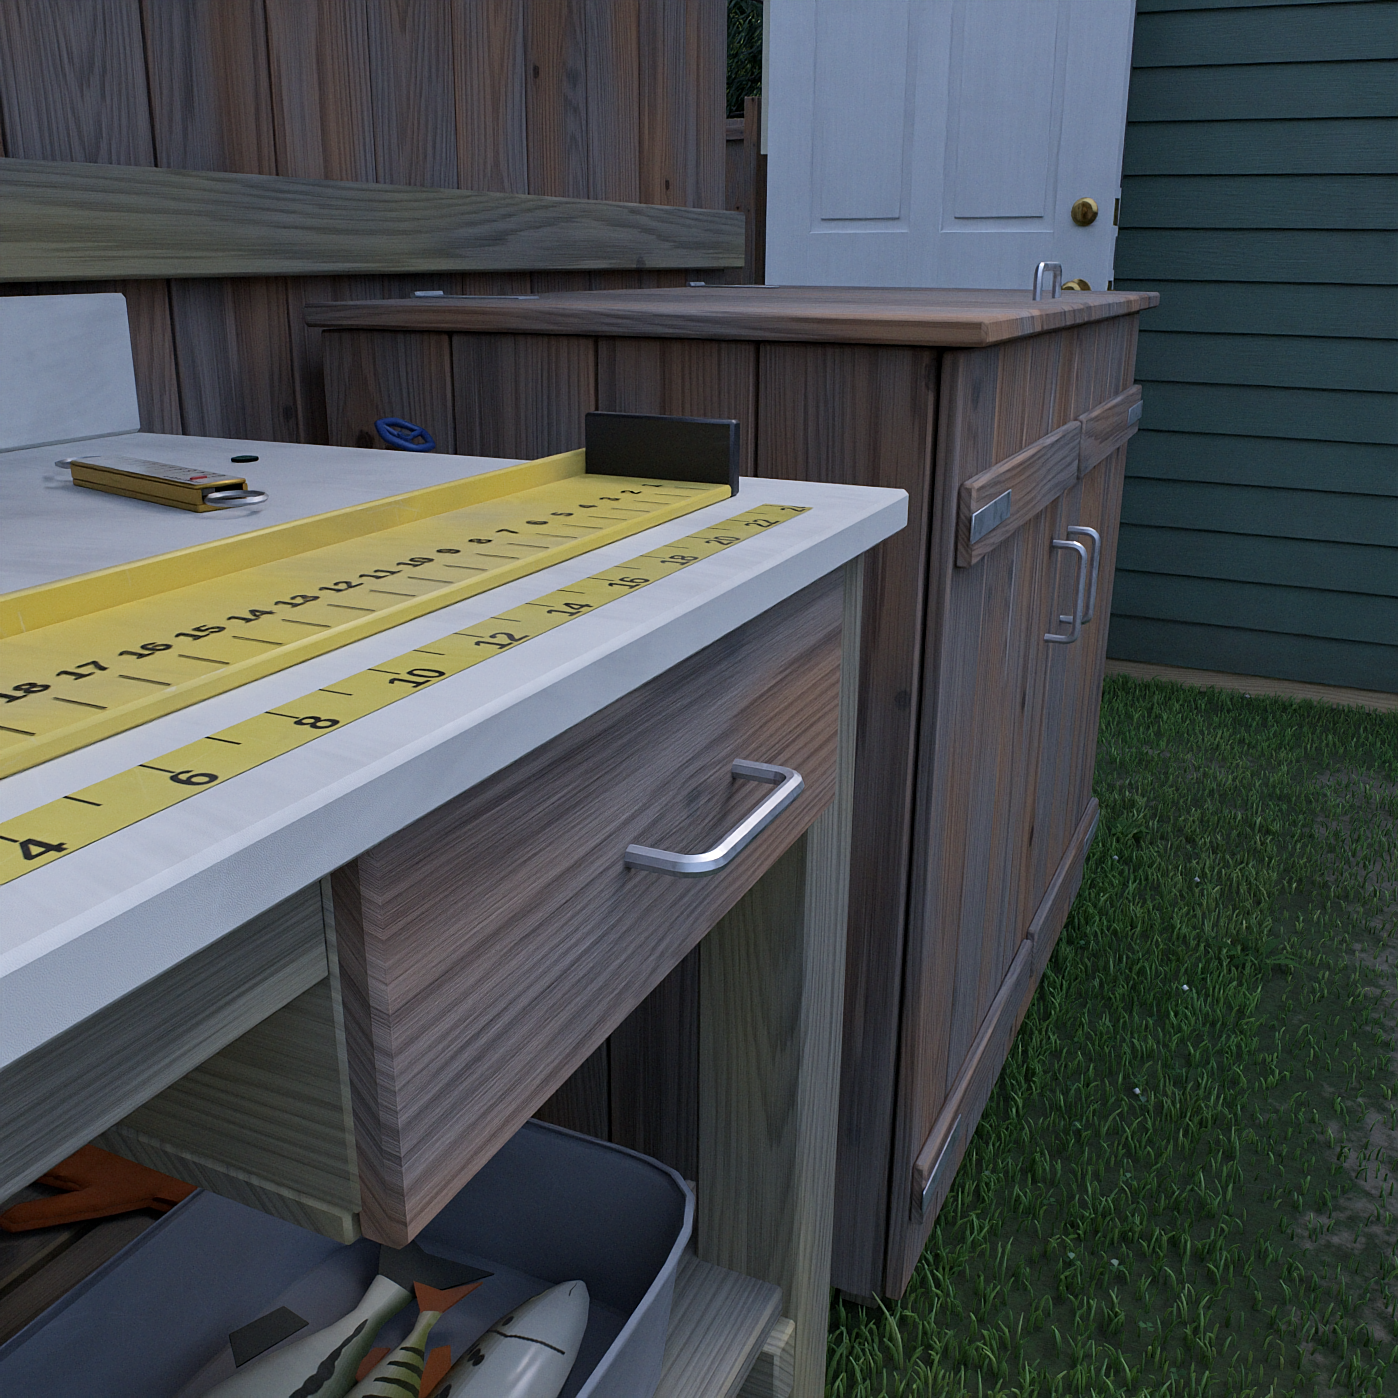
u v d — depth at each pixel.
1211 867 2.325
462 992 0.446
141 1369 0.808
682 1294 0.928
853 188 3.174
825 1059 0.914
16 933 0.278
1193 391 3.108
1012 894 1.573
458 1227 0.960
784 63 3.196
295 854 0.344
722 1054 0.899
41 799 0.347
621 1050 1.362
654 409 1.144
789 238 3.307
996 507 1.128
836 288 1.929
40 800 0.346
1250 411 3.065
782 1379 0.930
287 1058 0.427
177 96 1.130
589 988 0.533
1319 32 2.795
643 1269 0.889
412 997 0.420
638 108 1.854
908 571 1.088
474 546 0.614
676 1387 0.849
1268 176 2.917
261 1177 0.451
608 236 1.756
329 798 0.355
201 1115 0.455
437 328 1.192
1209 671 3.276
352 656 0.473
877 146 3.111
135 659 0.440
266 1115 0.440
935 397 1.048
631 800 0.545
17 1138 0.305
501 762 0.430
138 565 0.517
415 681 0.443
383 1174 0.426
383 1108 0.418
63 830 0.327
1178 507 3.192
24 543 0.658
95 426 1.036
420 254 1.405
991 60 2.899
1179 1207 1.489
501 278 1.610
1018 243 2.960
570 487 0.772
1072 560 1.642
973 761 1.262
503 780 0.452
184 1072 0.352
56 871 0.306
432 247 1.422
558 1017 0.512
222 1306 0.869
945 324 0.998
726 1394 0.850
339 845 0.360
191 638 0.465
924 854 1.157
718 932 0.872
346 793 0.360
